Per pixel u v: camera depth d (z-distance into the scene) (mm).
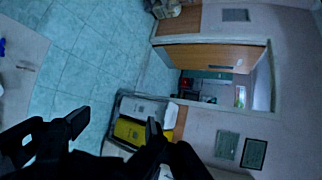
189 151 75
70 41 940
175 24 2014
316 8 791
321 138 665
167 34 2026
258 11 1385
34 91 713
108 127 1550
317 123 738
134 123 1413
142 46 2022
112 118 1605
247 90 3593
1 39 162
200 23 1787
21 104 257
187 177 59
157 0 1937
